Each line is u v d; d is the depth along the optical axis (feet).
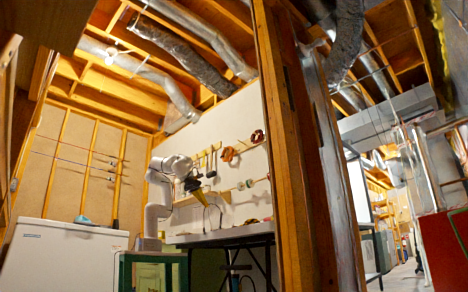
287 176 3.356
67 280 5.612
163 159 4.631
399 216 24.492
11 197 5.124
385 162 17.249
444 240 5.866
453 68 7.262
